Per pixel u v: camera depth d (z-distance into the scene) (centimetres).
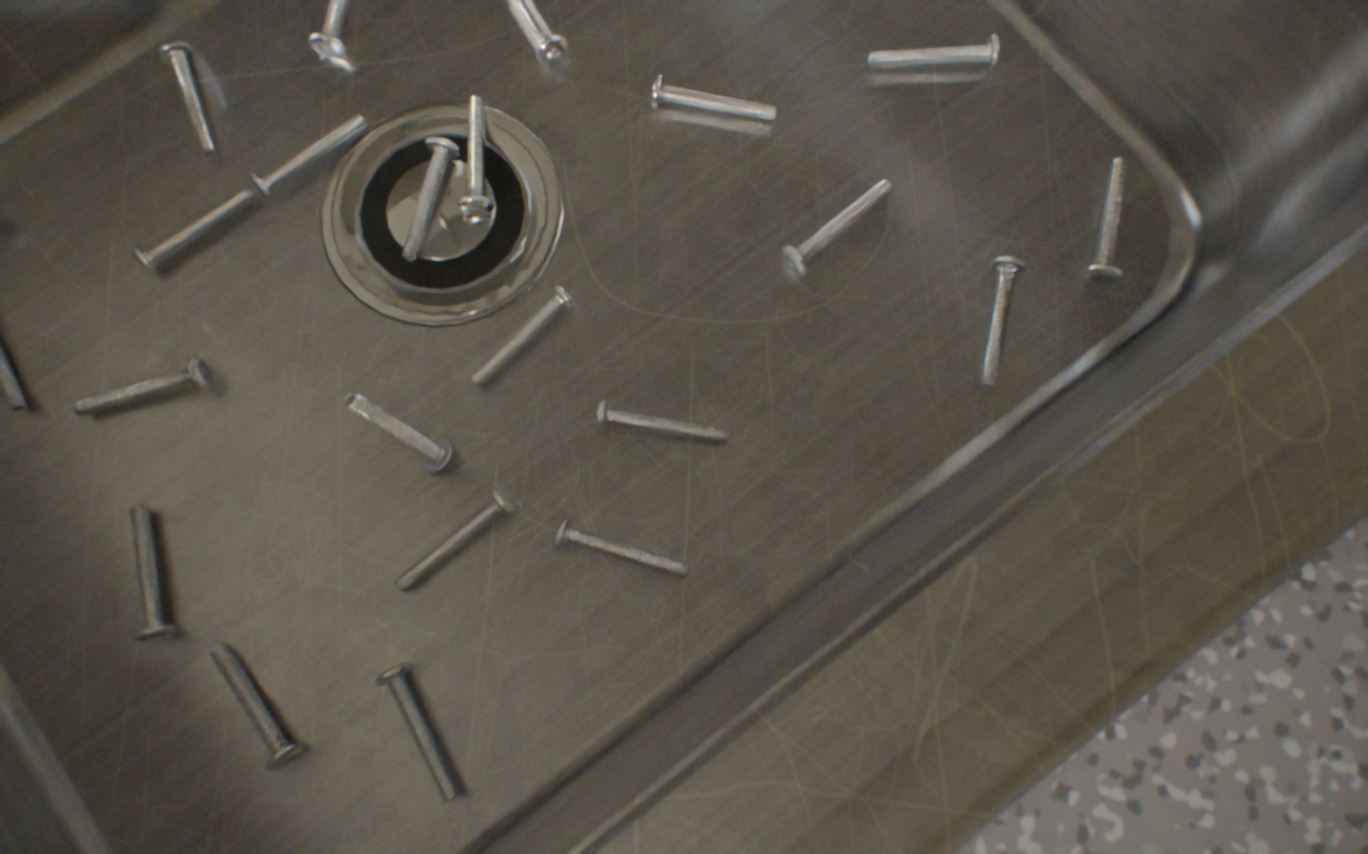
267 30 42.7
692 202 40.2
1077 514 19.7
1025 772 18.6
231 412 39.1
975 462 36.6
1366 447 19.6
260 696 36.7
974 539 19.9
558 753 35.8
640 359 38.8
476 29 42.3
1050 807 18.8
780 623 32.1
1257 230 34.3
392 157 41.1
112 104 42.3
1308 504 19.4
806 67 41.2
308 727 36.4
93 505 38.6
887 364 38.3
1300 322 20.3
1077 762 19.0
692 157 40.6
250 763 36.2
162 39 42.8
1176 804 18.7
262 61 42.4
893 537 31.6
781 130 40.7
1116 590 19.3
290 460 38.6
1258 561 19.2
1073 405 29.8
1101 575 19.4
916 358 38.3
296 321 39.8
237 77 42.3
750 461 37.7
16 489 38.8
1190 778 18.8
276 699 36.7
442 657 36.7
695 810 18.8
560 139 41.0
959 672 19.2
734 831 18.7
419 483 38.2
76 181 41.6
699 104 40.3
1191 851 18.5
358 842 35.5
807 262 39.4
